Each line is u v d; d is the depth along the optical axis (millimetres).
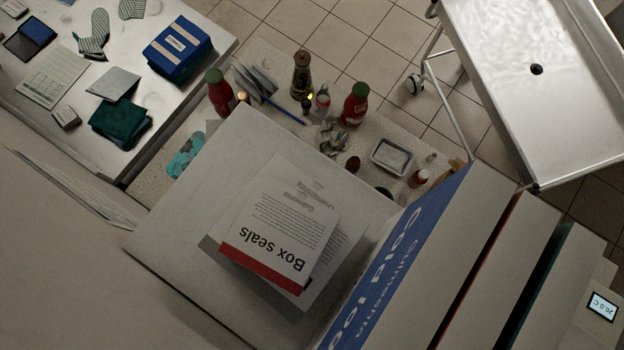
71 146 1273
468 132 2319
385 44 2452
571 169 1539
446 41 2475
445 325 223
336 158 1340
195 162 495
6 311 184
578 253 232
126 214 788
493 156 2285
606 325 1028
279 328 448
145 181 1293
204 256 466
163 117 1311
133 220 777
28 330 181
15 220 311
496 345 231
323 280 404
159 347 267
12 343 165
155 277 453
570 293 225
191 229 473
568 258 231
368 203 490
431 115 2338
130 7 1410
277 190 375
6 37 1365
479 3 1725
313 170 499
